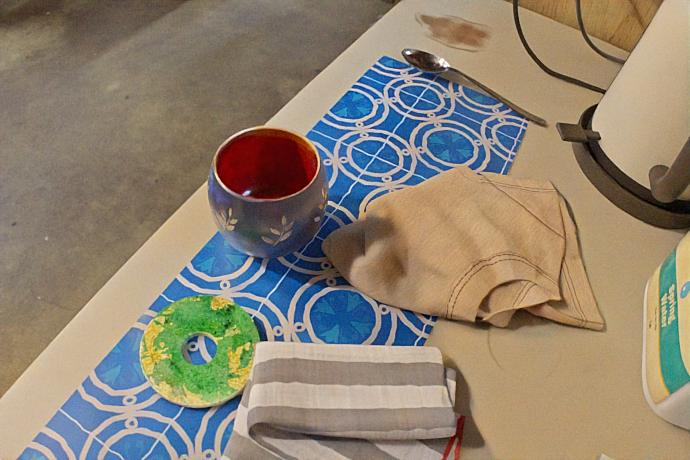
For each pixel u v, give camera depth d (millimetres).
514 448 335
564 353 384
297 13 2438
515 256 419
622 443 337
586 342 391
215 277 408
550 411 353
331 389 336
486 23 705
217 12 2409
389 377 348
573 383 368
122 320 378
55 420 323
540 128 559
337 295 406
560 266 433
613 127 476
